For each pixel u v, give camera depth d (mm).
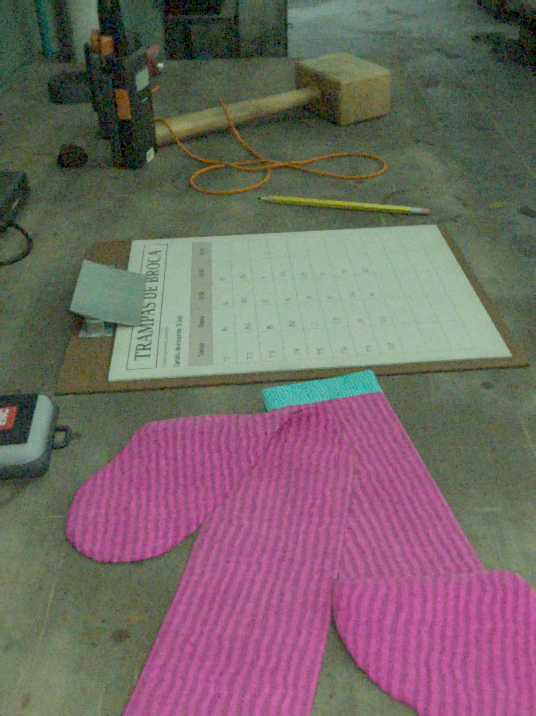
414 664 338
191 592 375
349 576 380
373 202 766
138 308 596
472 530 409
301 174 832
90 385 519
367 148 893
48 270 664
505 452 458
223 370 527
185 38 4186
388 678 334
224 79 1154
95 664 349
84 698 335
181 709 325
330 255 664
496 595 351
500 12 5372
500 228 2694
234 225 730
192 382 519
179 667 341
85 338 568
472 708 322
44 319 597
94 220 747
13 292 634
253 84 1128
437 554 390
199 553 395
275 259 660
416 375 525
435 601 352
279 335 562
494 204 2858
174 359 540
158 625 365
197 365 533
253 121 986
